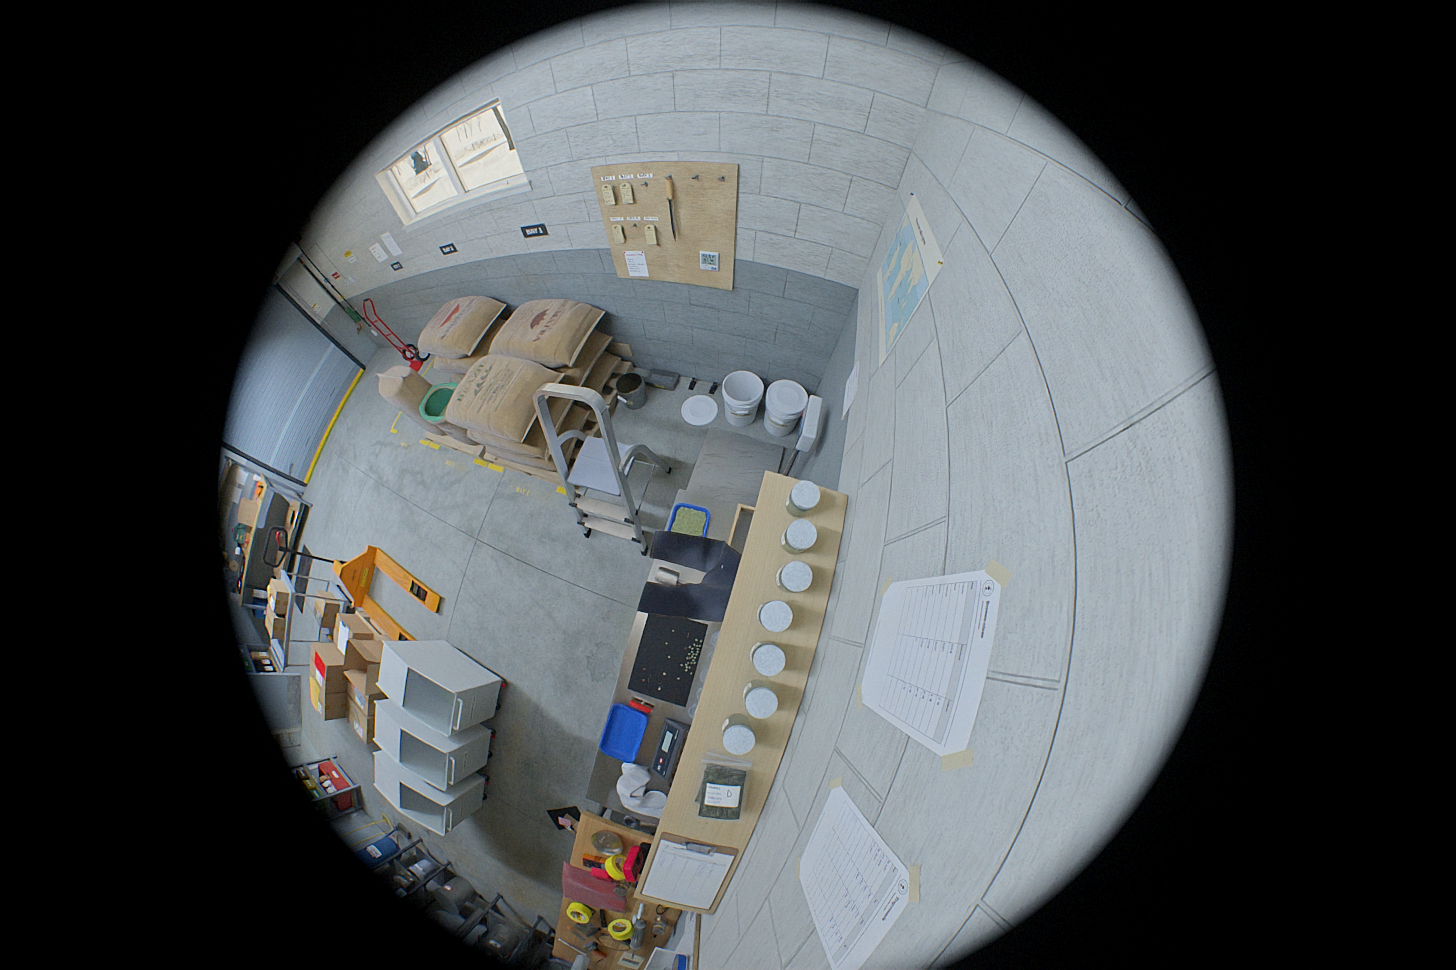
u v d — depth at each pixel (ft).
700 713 2.335
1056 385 0.673
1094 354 0.491
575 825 4.948
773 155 2.798
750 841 1.915
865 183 2.815
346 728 4.605
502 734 5.612
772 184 3.260
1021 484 0.826
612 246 4.835
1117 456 0.430
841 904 0.643
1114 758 0.209
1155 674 0.204
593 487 5.423
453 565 6.868
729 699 2.379
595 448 5.656
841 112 1.923
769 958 0.638
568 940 1.870
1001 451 0.963
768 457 7.756
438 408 6.691
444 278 5.745
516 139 2.445
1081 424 0.566
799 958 0.519
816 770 1.584
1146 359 0.302
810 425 4.688
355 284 5.299
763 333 6.406
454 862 3.726
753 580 2.689
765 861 1.472
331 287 5.067
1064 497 0.619
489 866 3.980
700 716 2.327
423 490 7.503
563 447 6.973
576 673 6.273
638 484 7.676
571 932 1.983
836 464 3.793
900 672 1.238
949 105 0.979
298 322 4.474
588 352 6.806
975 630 0.874
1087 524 0.517
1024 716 0.524
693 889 1.691
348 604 5.840
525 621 6.568
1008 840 0.326
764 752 2.231
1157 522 0.292
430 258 4.936
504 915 3.176
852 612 2.071
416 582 6.409
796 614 2.606
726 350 7.247
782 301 5.445
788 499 2.714
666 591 4.001
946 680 0.919
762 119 2.285
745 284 5.288
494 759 5.347
